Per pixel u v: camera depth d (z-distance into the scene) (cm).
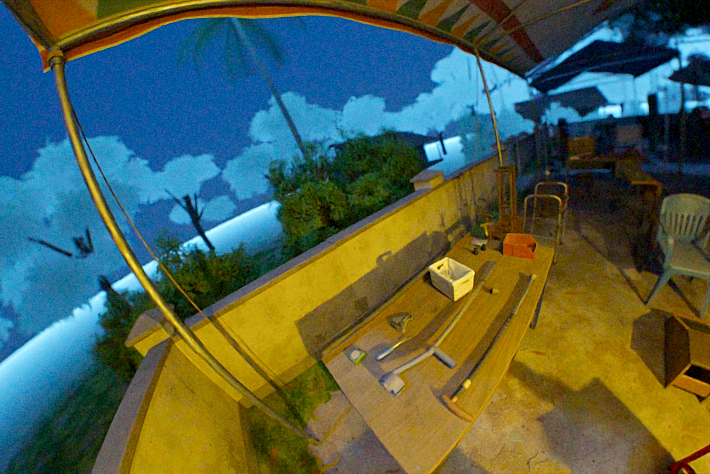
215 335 129.3
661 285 63.2
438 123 1542.6
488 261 114.6
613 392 55.5
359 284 197.0
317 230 390.1
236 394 141.6
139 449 40.3
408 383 67.9
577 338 97.0
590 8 75.0
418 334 88.4
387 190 415.5
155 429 54.4
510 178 148.7
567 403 69.1
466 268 98.1
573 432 54.7
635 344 64.4
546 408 74.3
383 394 67.2
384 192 406.1
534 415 75.1
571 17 93.9
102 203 40.7
